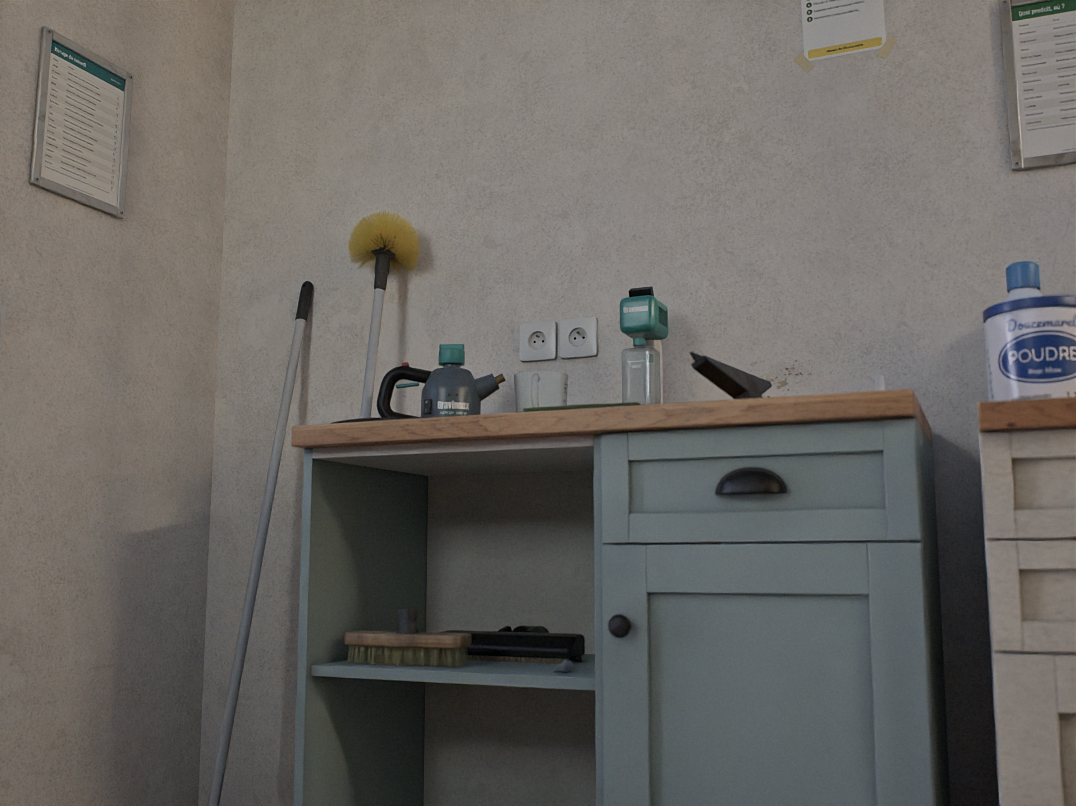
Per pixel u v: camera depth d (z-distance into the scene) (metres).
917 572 1.414
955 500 1.839
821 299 1.979
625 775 1.533
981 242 1.879
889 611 1.422
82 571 2.113
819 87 2.035
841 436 1.478
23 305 2.018
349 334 2.386
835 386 1.947
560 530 2.092
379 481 2.046
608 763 1.545
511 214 2.264
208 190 2.532
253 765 2.332
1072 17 1.864
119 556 2.206
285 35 2.582
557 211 2.222
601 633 1.597
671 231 2.115
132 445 2.259
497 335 2.238
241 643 2.146
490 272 2.265
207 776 2.377
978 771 1.766
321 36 2.537
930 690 1.416
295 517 2.377
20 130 2.033
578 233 2.196
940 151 1.929
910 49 1.976
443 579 2.179
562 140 2.240
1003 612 1.321
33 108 2.065
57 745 2.030
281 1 2.602
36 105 2.066
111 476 2.199
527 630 1.949
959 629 1.808
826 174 2.007
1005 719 1.304
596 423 1.604
